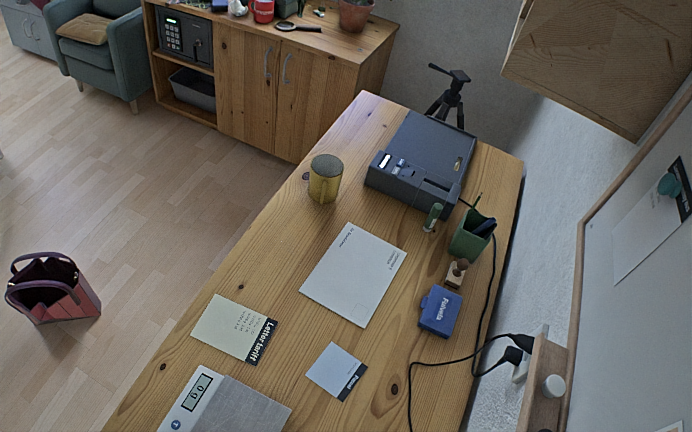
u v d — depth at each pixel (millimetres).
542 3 485
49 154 1892
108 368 1369
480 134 2007
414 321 888
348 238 983
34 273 1313
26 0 1941
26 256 1185
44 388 1266
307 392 757
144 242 1708
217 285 852
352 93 1607
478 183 1191
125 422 655
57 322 1419
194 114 2114
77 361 1355
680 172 403
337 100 1661
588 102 554
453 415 778
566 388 461
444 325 872
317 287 891
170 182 1926
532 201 1085
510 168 1266
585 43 497
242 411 679
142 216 1783
